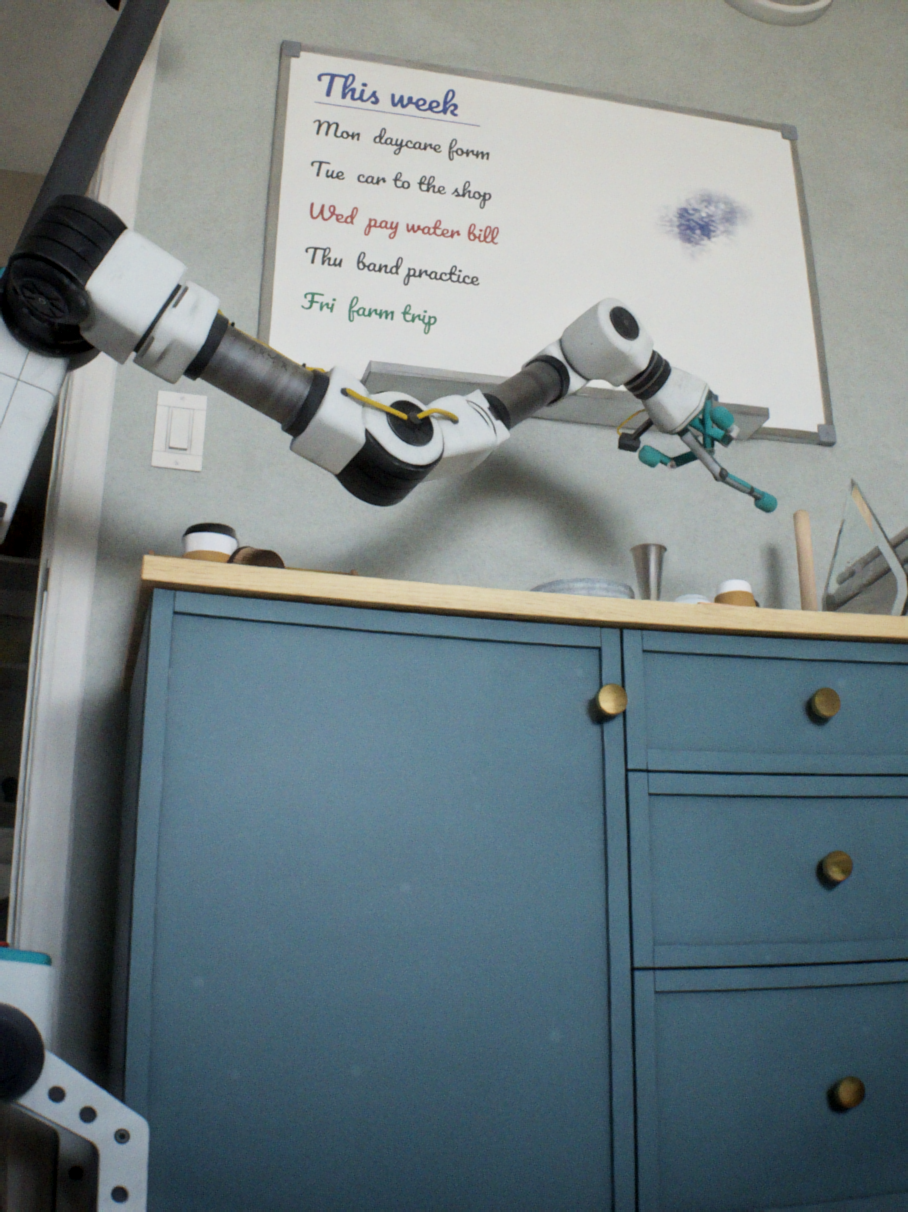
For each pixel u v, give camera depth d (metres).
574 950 1.428
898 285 2.527
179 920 1.346
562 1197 1.305
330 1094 1.303
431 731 1.500
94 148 1.806
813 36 2.753
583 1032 1.390
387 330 2.214
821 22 2.777
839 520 2.278
